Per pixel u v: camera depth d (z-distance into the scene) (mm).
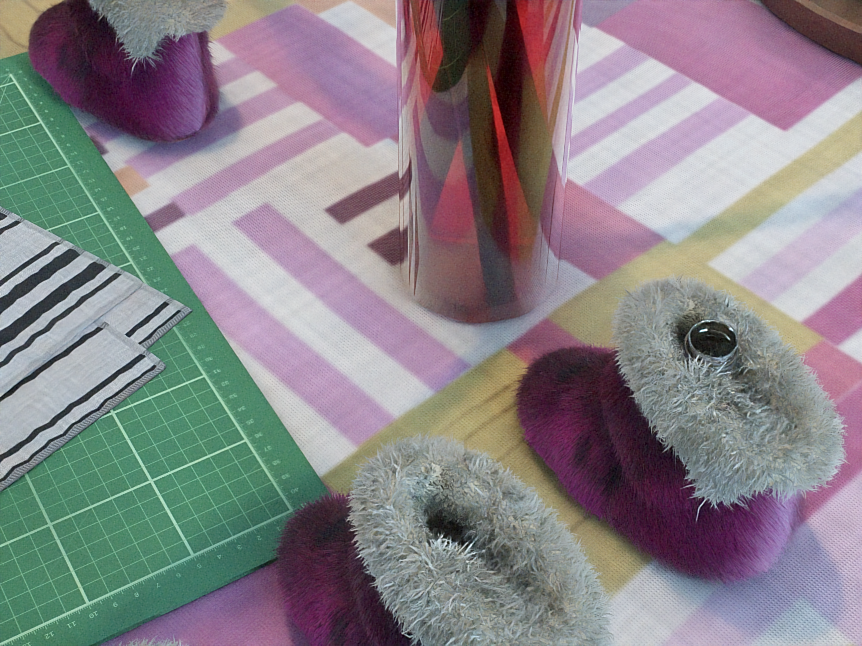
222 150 829
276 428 667
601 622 479
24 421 667
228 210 789
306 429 671
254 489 640
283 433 665
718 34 922
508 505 492
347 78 884
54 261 747
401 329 720
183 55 787
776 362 562
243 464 651
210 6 767
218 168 817
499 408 681
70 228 772
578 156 827
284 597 601
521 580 490
